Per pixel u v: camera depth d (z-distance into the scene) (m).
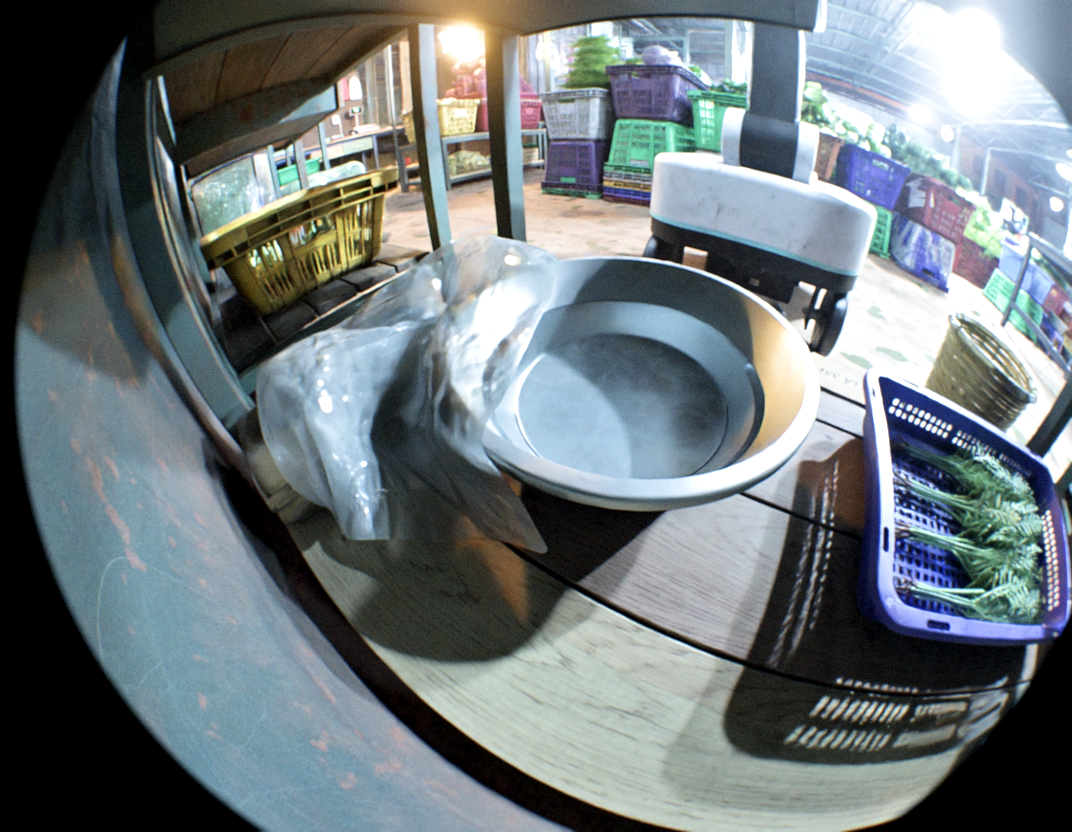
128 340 0.106
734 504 0.257
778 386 0.254
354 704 0.113
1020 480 0.134
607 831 0.073
